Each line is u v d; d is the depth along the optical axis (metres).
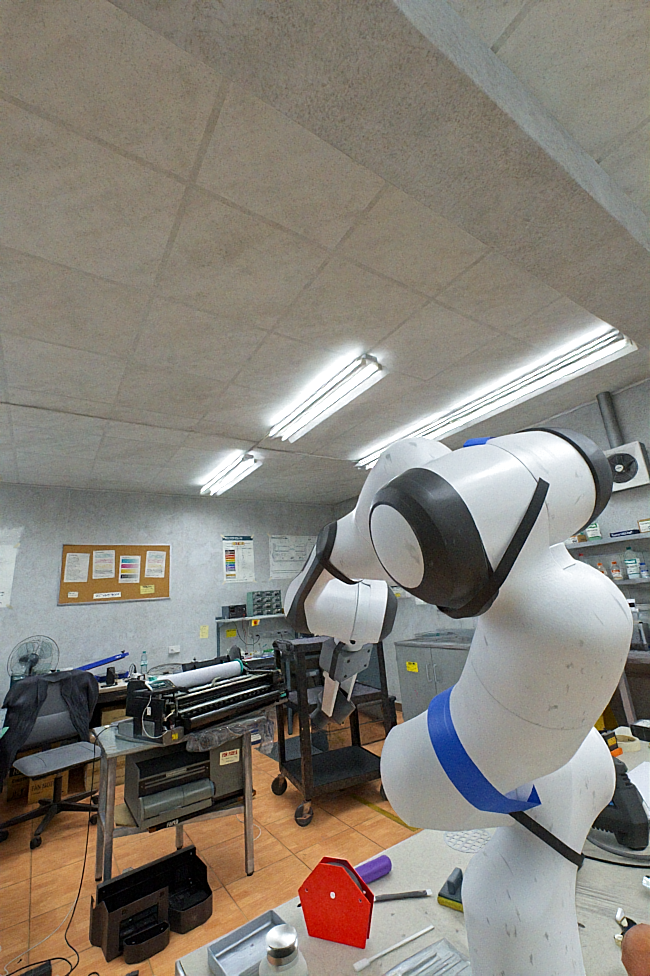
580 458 0.337
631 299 1.849
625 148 1.438
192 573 5.022
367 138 1.114
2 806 3.231
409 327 2.305
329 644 0.795
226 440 3.638
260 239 1.676
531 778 0.371
